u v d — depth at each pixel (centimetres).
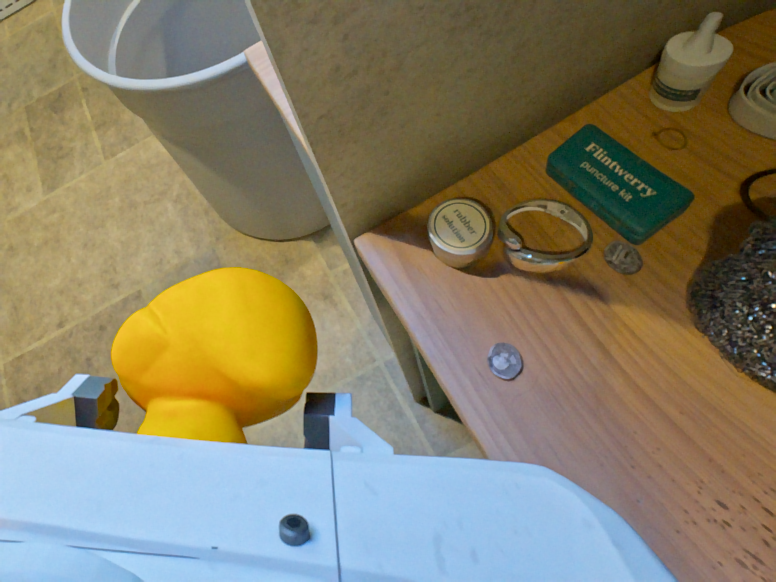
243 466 13.5
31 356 155.8
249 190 127.0
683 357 39.1
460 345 44.3
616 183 44.1
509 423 40.2
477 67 43.9
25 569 9.0
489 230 45.1
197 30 150.6
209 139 112.4
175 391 18.9
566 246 45.4
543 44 45.1
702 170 44.9
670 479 36.6
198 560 11.0
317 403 17.9
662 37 51.5
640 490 36.6
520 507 11.6
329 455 13.8
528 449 39.0
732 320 36.1
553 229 46.5
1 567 9.2
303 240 146.9
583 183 45.1
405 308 47.4
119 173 181.0
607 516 11.4
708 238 42.3
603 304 42.2
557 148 47.5
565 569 10.4
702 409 37.7
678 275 41.6
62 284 165.4
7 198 192.1
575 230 45.8
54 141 199.4
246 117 106.7
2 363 157.8
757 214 42.2
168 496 12.5
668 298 41.0
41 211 183.6
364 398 121.8
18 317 164.4
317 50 36.4
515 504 11.7
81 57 105.7
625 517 36.2
